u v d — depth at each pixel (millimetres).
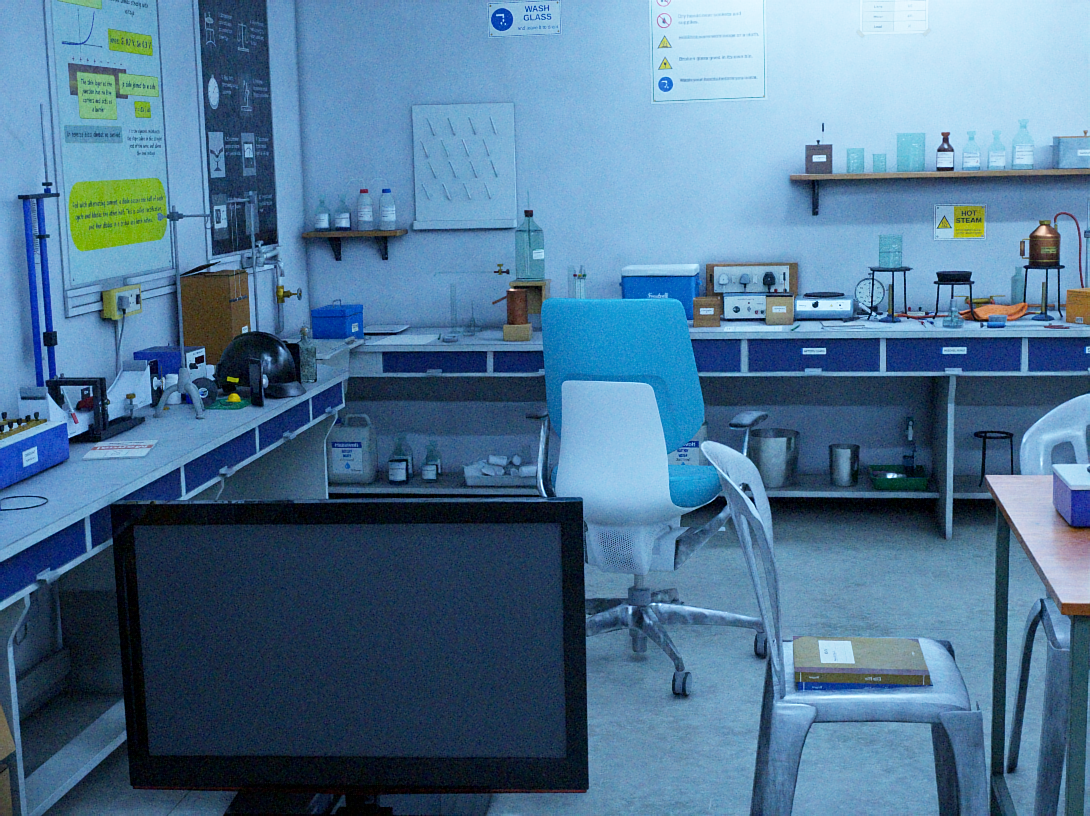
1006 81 6007
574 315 4086
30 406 3817
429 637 3386
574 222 6348
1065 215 6052
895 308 6208
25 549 3066
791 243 6229
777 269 6120
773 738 2865
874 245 6181
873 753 3731
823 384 6299
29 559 3082
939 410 5956
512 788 3419
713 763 3697
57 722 4073
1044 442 3481
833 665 2981
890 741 3804
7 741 3044
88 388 4158
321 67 6404
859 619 4788
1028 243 6090
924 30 6022
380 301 6524
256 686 3434
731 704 4086
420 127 6369
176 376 4617
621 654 4514
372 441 6387
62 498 3357
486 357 5908
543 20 6236
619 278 6356
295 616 3401
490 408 6525
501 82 6302
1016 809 3396
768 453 6081
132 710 3457
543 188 6345
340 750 3443
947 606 4898
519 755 3413
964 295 6159
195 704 3451
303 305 6497
